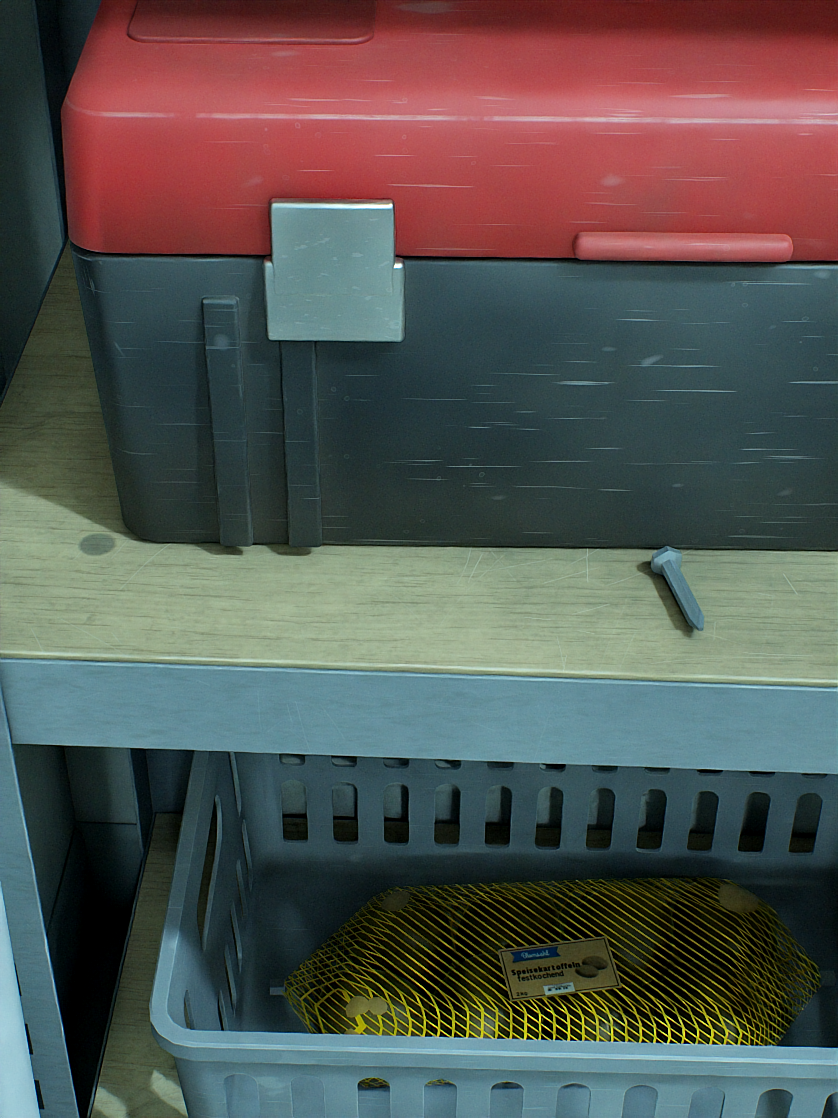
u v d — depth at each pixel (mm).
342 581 666
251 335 619
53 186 901
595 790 1141
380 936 1009
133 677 637
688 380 629
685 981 978
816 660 634
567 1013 965
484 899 1023
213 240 596
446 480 659
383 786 1077
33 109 876
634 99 571
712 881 1044
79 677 638
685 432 644
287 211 583
